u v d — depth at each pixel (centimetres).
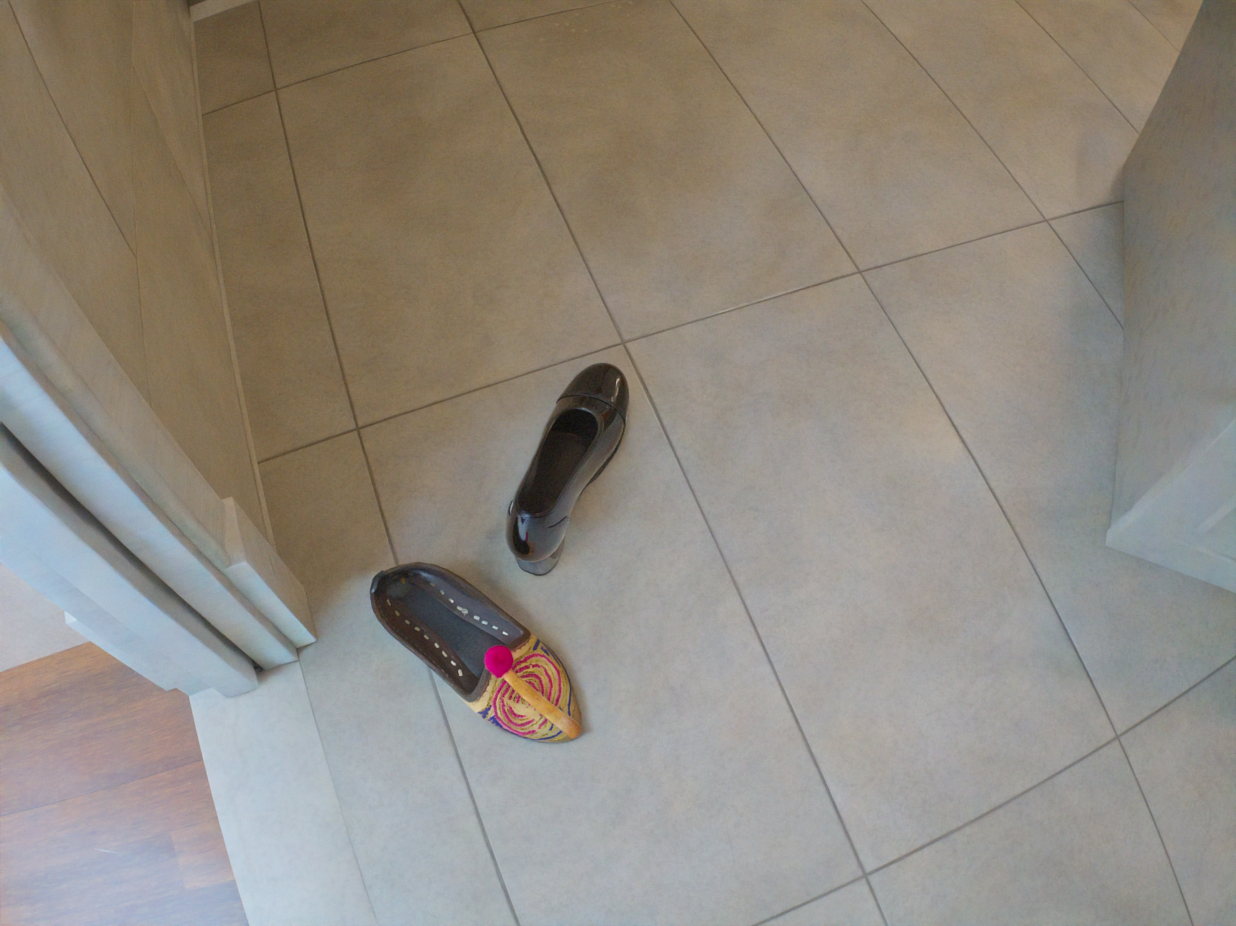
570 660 86.9
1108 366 103.0
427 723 83.9
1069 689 85.4
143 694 84.1
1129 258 108.4
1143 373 94.6
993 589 90.3
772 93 122.6
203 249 101.3
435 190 113.4
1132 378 97.9
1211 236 81.5
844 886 77.4
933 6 134.9
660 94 122.0
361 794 80.7
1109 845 77.9
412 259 108.3
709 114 120.2
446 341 102.9
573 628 88.3
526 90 122.1
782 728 84.1
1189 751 81.8
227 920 74.6
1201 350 79.3
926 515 94.0
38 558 54.9
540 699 82.2
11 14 45.2
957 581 90.7
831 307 105.7
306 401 99.3
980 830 79.3
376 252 108.8
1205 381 76.8
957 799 80.7
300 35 129.2
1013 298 107.2
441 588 88.4
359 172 115.0
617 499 94.5
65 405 45.5
